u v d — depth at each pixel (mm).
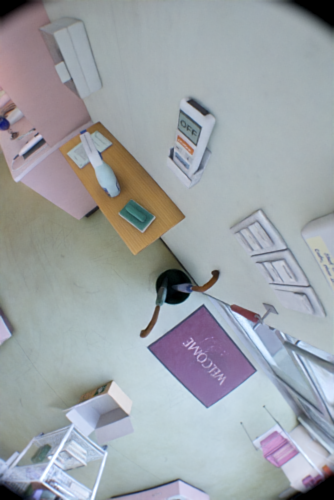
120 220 558
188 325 1399
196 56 128
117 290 1436
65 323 1399
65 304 1419
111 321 1406
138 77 229
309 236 152
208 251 595
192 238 662
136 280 1446
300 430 1152
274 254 259
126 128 448
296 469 745
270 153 158
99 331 1395
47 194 915
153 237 552
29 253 1468
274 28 57
